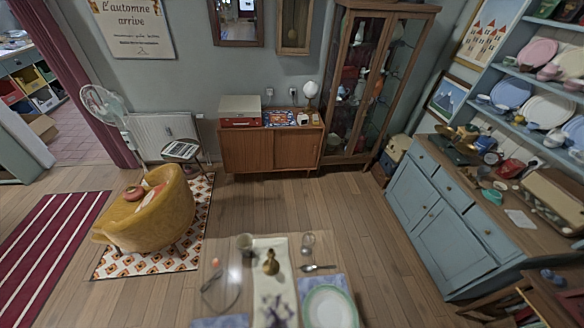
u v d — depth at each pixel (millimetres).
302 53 1879
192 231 2030
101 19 1658
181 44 1846
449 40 2071
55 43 1644
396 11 1531
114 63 1883
